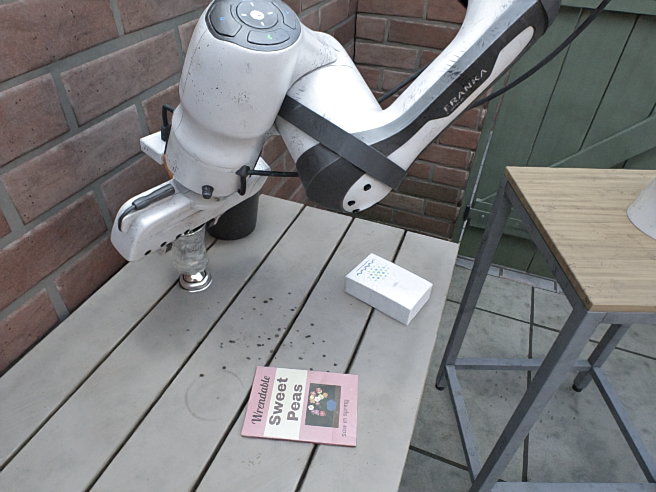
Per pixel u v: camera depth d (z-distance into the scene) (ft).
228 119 1.191
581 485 3.367
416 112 1.166
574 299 2.126
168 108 1.562
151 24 1.981
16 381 1.643
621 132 4.231
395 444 1.500
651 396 4.476
